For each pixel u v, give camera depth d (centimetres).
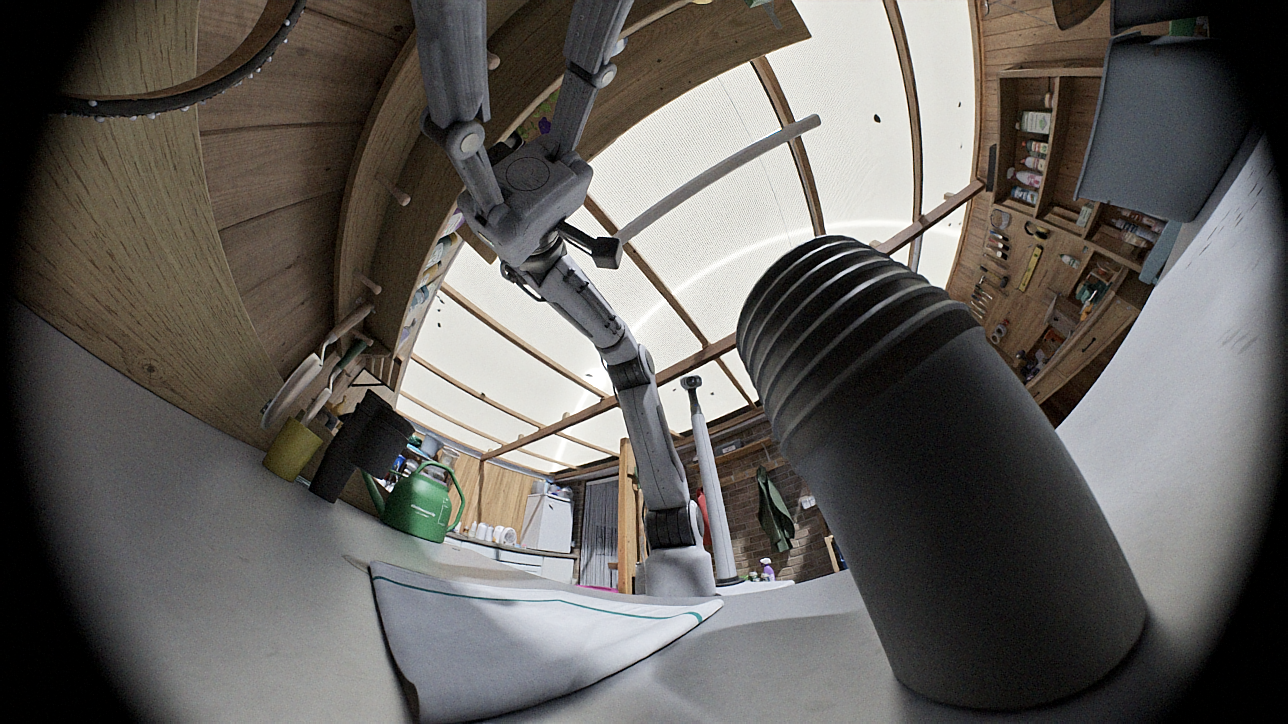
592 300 34.9
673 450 47.3
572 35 5.4
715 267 122.8
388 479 147.0
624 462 187.4
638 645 5.4
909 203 90.8
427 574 9.6
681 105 67.7
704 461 65.3
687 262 119.4
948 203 75.3
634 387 49.6
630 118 47.9
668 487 42.5
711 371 188.0
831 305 6.0
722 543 45.4
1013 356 71.1
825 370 5.4
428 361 148.3
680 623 7.8
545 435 208.7
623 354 45.5
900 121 57.1
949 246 110.9
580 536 276.0
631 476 182.9
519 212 12.7
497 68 15.4
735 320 151.4
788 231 109.4
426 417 213.9
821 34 37.6
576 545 265.7
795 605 7.8
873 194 90.7
